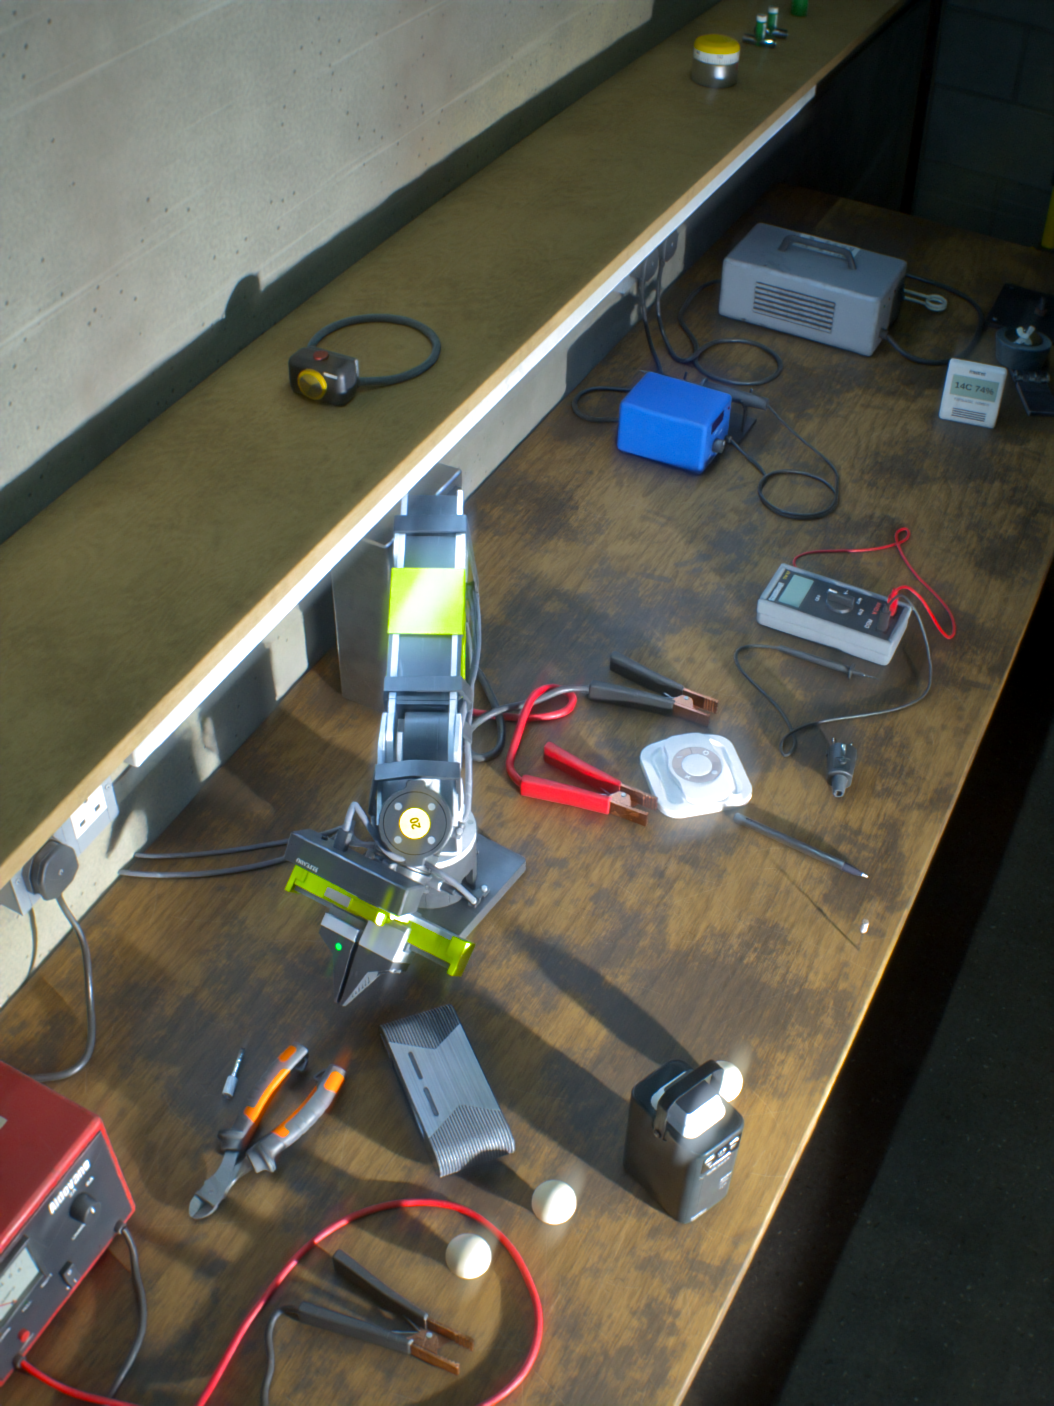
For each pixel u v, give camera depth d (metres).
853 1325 2.131
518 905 1.557
